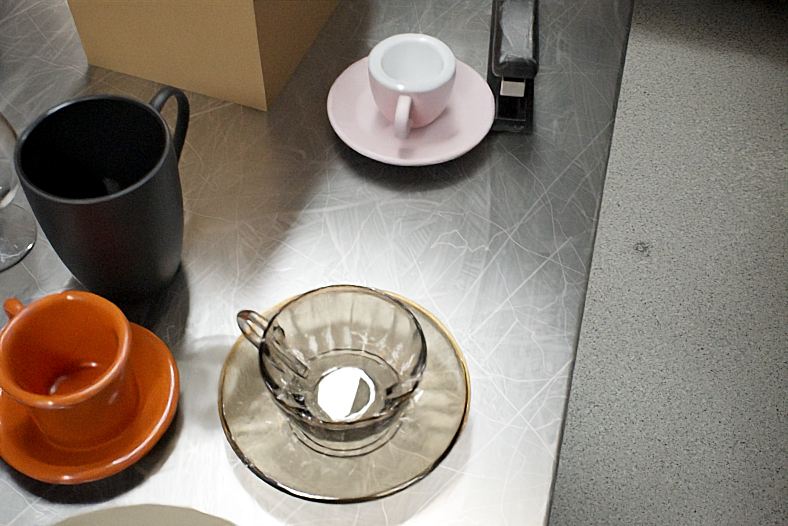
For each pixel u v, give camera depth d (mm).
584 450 1552
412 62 700
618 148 1972
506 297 618
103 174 609
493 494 535
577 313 611
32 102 725
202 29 689
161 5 693
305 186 676
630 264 1787
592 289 1751
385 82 658
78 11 712
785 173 1934
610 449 1554
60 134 573
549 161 693
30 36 772
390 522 525
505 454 550
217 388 574
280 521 524
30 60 754
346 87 716
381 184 678
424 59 696
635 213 1864
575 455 1547
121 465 523
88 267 564
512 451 552
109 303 529
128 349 512
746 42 2183
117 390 520
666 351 1670
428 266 633
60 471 518
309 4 741
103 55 741
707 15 2241
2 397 548
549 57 763
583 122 718
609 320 1709
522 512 529
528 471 544
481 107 704
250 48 680
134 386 543
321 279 626
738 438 1568
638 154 1962
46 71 746
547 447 553
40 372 549
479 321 607
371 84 674
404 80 709
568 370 586
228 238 646
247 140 703
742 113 2039
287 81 742
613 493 1507
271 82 714
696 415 1594
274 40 697
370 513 528
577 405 1603
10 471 541
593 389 1622
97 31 724
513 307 614
